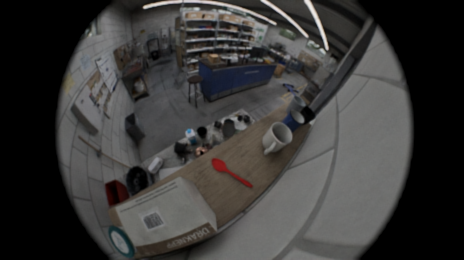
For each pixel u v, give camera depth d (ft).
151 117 5.941
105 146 1.609
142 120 5.629
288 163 1.156
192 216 0.389
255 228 0.415
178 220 0.353
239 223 0.587
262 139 1.183
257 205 0.726
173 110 6.652
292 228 0.246
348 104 0.603
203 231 0.350
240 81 7.723
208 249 0.356
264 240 0.272
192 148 2.587
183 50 6.994
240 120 3.292
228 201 0.812
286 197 0.528
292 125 1.272
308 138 1.260
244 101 8.513
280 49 19.432
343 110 0.666
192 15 4.279
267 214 0.493
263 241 0.268
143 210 0.309
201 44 7.861
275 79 12.810
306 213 0.270
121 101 3.778
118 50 2.266
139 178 1.713
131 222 0.217
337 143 0.480
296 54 18.024
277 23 15.471
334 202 0.189
